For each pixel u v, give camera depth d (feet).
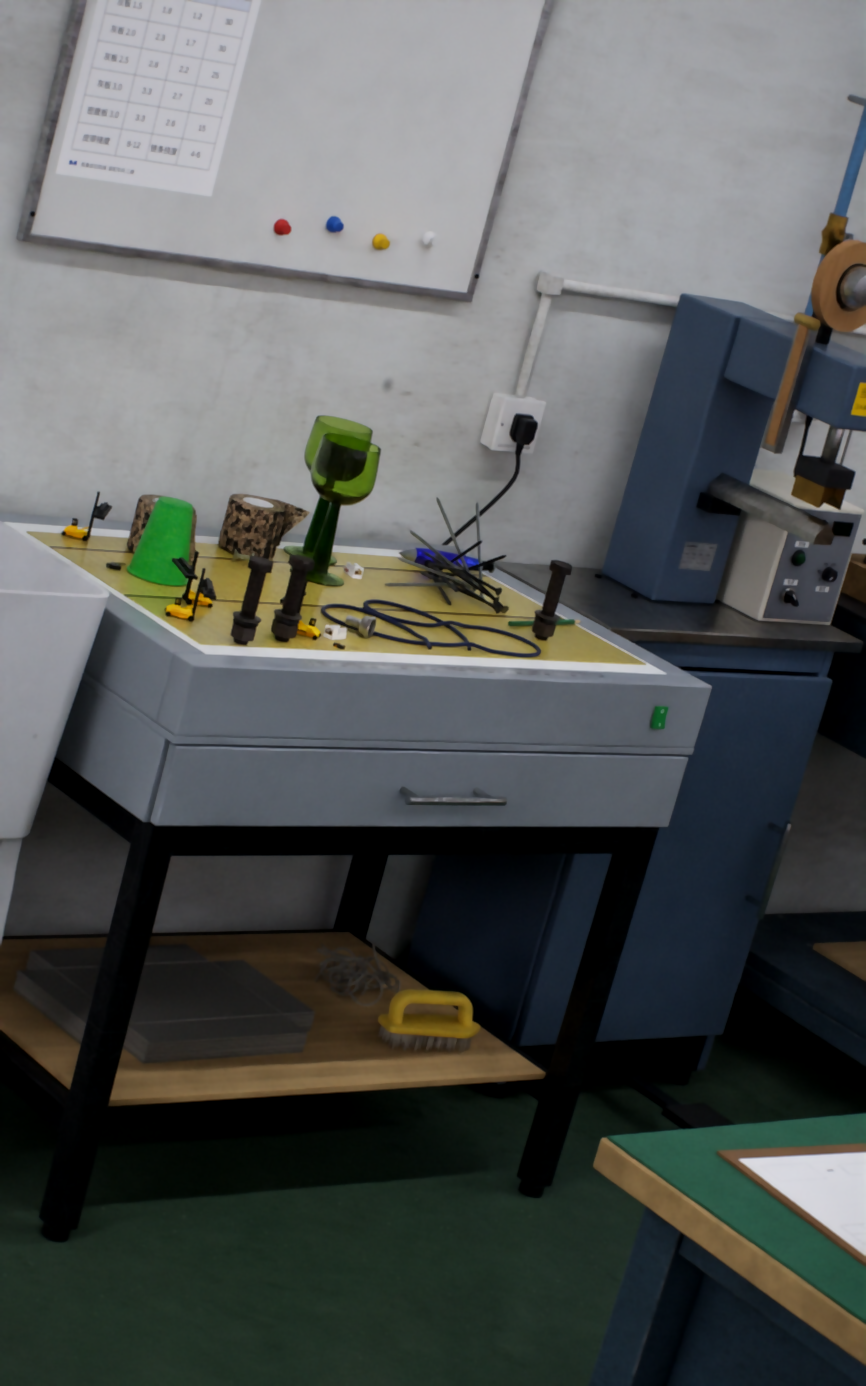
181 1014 14.776
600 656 14.939
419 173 15.430
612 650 15.109
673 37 16.129
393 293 15.674
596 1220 15.576
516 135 15.677
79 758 13.695
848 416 15.732
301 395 15.571
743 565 16.909
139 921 13.467
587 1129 16.652
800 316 15.814
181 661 13.150
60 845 15.712
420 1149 15.858
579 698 14.484
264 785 13.557
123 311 14.769
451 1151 15.932
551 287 16.138
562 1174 16.009
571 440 16.738
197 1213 14.518
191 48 14.389
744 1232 9.039
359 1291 14.184
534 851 14.755
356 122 15.094
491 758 14.294
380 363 15.789
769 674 17.243
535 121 15.801
